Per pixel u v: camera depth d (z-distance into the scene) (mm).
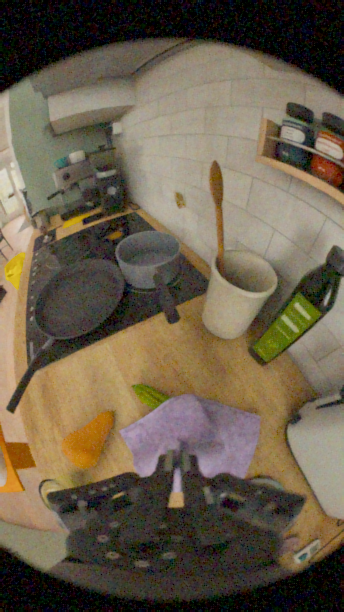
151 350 350
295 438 206
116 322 380
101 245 552
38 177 569
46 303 409
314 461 152
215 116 170
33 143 372
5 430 856
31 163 470
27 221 3307
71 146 528
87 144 567
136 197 734
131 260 489
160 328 377
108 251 528
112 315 390
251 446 228
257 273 305
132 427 264
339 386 215
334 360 221
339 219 131
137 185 654
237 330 324
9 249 2498
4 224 3802
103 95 196
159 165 432
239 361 333
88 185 648
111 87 170
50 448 228
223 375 319
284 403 279
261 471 209
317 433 159
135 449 240
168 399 267
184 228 513
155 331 373
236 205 293
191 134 251
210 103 147
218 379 315
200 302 415
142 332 372
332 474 108
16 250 2402
